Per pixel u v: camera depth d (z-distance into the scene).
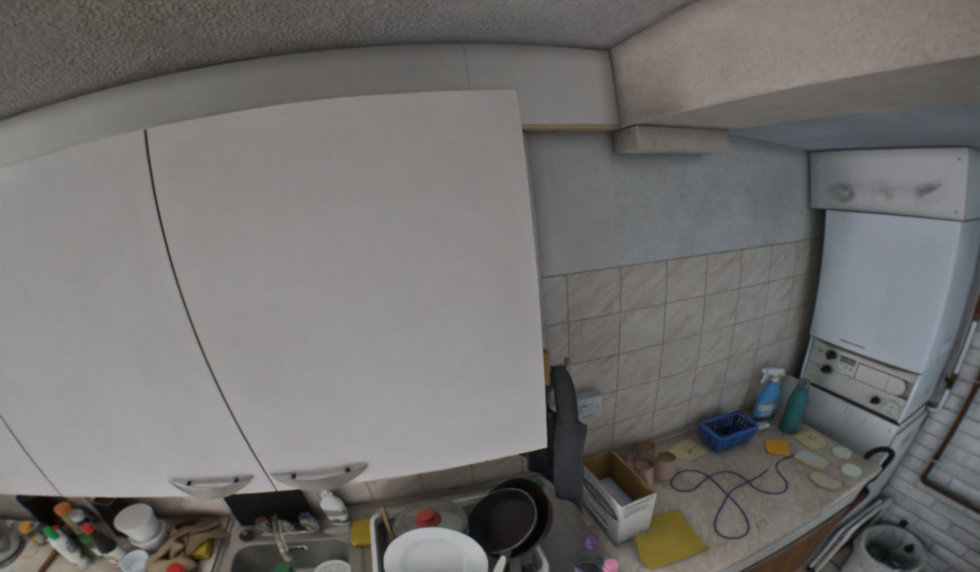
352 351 0.541
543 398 0.641
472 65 0.702
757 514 0.780
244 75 0.607
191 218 0.440
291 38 0.552
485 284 0.560
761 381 1.160
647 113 0.710
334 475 0.593
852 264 0.961
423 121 0.478
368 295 0.525
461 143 0.497
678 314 1.061
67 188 0.380
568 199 0.890
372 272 0.518
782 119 0.642
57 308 0.414
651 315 1.037
